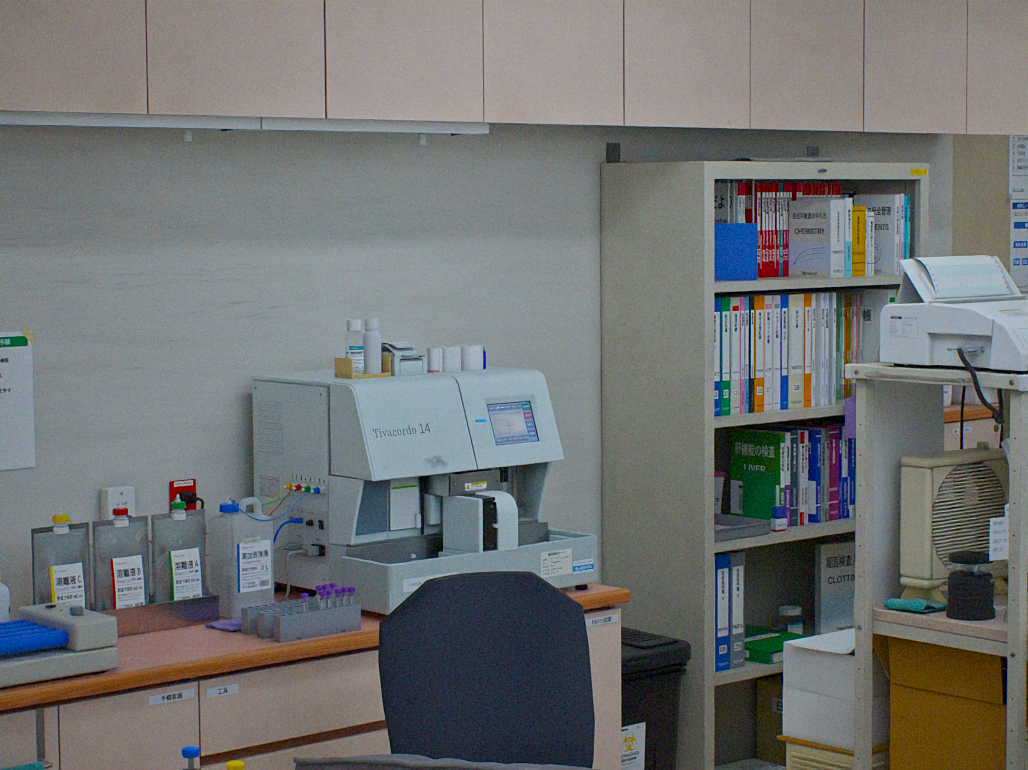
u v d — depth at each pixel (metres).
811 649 4.898
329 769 2.908
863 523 4.660
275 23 4.669
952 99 6.182
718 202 6.034
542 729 4.199
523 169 5.734
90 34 4.380
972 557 4.542
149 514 5.047
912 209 6.254
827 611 6.337
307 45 4.726
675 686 5.650
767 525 5.900
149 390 5.029
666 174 5.726
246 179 5.171
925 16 6.083
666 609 5.819
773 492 6.024
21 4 4.277
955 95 6.189
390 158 5.446
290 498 5.062
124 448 4.994
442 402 5.009
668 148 6.078
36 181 4.811
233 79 4.607
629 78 5.357
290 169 5.251
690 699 5.773
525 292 5.763
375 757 2.849
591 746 4.238
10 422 4.801
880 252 6.229
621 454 5.913
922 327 4.511
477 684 4.178
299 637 4.599
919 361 4.521
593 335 5.931
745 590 6.366
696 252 5.662
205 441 5.136
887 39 5.983
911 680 4.695
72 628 4.235
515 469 5.265
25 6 4.283
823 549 6.314
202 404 5.125
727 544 5.794
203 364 5.121
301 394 5.006
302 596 4.611
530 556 5.029
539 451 5.152
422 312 5.540
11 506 4.815
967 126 6.233
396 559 4.983
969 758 4.599
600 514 5.986
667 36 5.434
